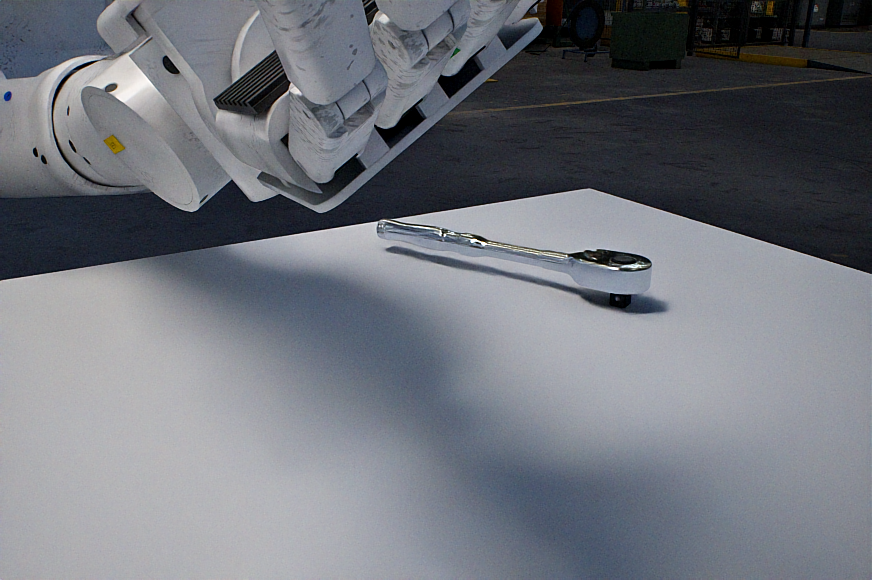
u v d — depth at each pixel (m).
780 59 10.177
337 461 0.324
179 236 3.276
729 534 0.285
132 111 0.375
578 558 0.272
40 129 0.502
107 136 0.423
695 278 0.528
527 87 7.804
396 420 0.354
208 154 0.392
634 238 0.606
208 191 0.407
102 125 0.415
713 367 0.407
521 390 0.382
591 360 0.413
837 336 0.445
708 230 0.629
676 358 0.416
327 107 0.142
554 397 0.376
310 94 0.136
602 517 0.293
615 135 5.509
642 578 0.263
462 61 0.189
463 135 5.426
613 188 4.127
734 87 8.034
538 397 0.376
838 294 0.505
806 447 0.339
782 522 0.292
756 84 8.298
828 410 0.368
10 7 0.582
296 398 0.371
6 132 0.539
